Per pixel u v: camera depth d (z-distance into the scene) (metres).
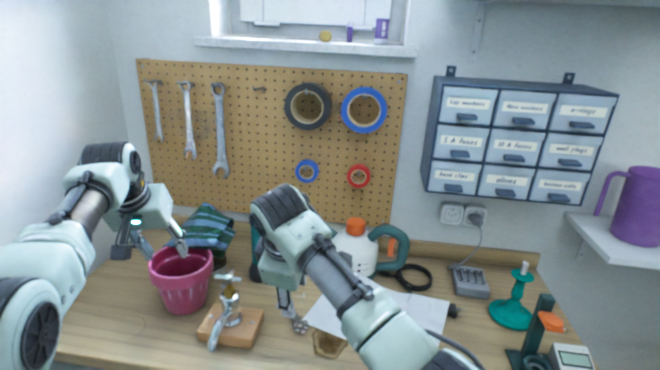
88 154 0.534
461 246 1.099
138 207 0.612
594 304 1.129
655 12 0.828
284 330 0.833
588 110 0.784
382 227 0.960
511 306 0.881
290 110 0.933
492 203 1.050
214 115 1.040
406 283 0.979
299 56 0.969
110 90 1.033
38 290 0.309
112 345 0.773
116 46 1.026
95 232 1.027
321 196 1.091
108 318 0.842
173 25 0.983
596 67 0.885
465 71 0.928
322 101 0.915
